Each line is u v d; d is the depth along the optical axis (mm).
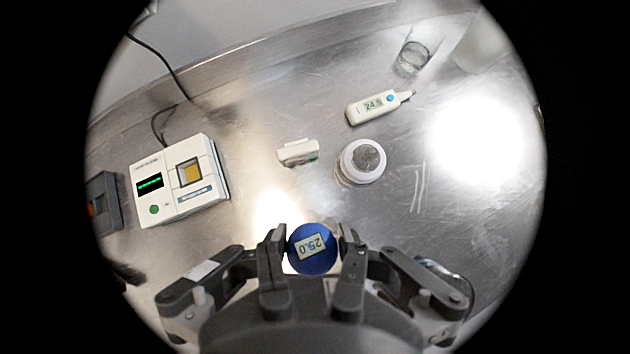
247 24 407
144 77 410
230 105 427
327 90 431
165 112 428
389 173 394
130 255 367
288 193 389
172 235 376
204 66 368
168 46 371
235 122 420
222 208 385
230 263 107
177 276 360
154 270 362
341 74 438
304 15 441
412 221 376
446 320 72
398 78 435
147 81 424
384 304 78
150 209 331
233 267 115
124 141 417
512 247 359
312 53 450
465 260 358
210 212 384
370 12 394
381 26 447
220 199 355
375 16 410
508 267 351
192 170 368
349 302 69
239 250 118
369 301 80
